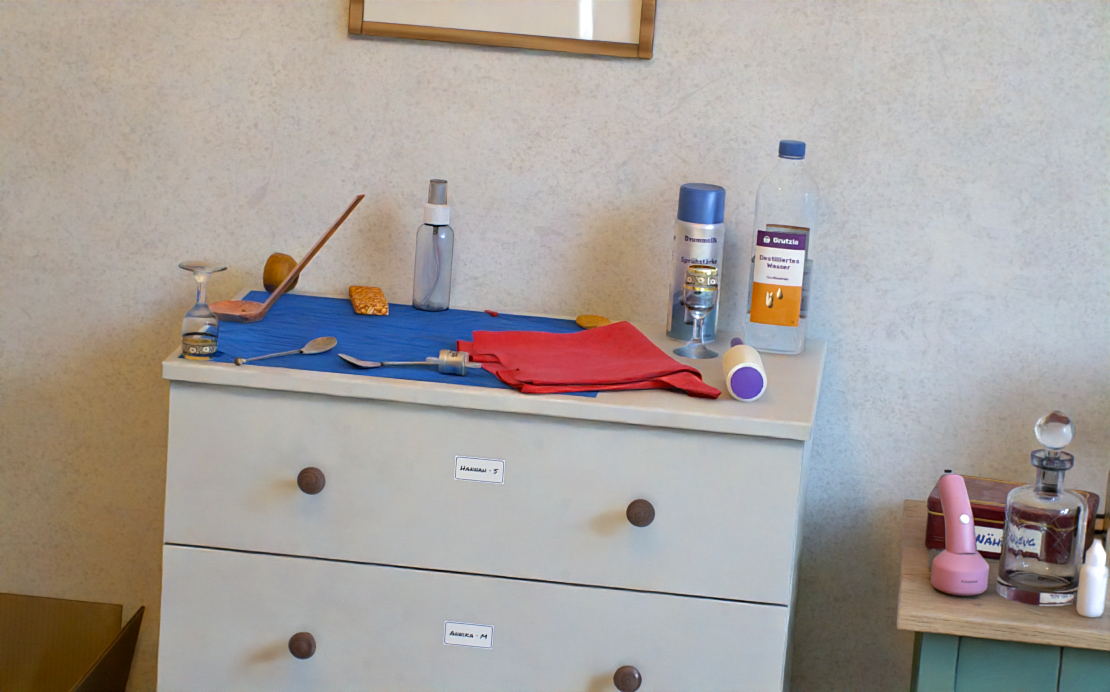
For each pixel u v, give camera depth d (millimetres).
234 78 4297
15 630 4469
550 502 3871
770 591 3864
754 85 4221
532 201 4288
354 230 4323
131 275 4371
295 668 3953
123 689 4441
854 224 4246
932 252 4243
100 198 4353
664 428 3835
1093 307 4235
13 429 4438
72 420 4426
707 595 3874
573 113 4256
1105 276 4224
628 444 3844
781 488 3835
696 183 4186
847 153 4227
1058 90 4179
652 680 3905
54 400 4422
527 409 3837
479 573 3900
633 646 3898
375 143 4294
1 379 4424
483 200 4295
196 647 3961
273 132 4307
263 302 4238
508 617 3908
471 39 4234
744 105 4228
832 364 4290
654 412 3820
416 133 4285
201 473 3912
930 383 4281
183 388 3891
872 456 4311
